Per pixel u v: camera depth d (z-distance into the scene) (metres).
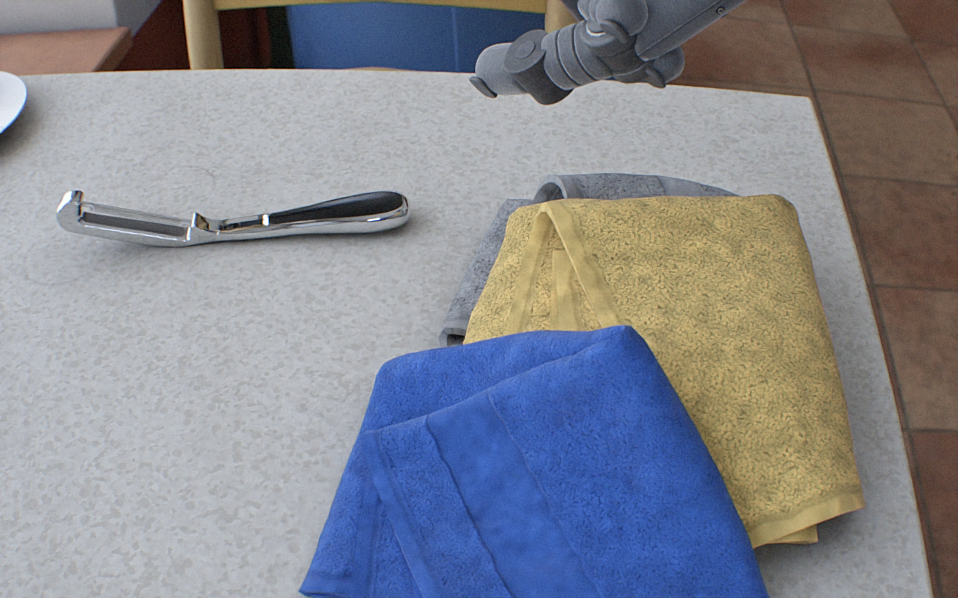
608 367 0.390
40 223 0.581
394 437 0.428
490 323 0.476
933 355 1.538
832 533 0.418
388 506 0.413
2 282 0.541
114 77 0.711
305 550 0.415
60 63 1.233
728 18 2.392
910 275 1.683
